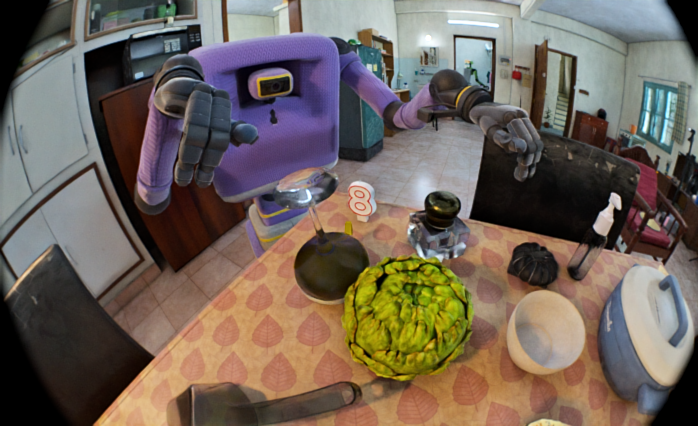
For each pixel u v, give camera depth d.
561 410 0.089
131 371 0.153
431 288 0.170
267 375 0.178
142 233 1.320
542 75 2.848
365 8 2.914
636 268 0.122
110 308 0.749
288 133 0.567
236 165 0.517
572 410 0.081
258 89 0.431
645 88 1.297
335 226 0.403
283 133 0.559
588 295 0.196
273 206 0.750
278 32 4.360
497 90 4.009
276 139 0.553
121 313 0.807
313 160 0.657
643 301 0.082
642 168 0.670
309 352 0.206
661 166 1.219
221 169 0.500
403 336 0.139
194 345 0.193
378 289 0.182
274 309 0.255
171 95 0.121
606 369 0.088
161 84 0.152
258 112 0.509
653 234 0.493
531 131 0.209
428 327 0.138
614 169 0.234
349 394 0.164
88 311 0.118
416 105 0.440
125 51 0.603
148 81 0.769
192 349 0.188
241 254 1.397
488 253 0.313
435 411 0.139
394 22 4.086
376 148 2.845
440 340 0.135
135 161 0.844
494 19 3.156
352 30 2.785
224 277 1.210
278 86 0.448
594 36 1.925
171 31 0.753
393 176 2.302
